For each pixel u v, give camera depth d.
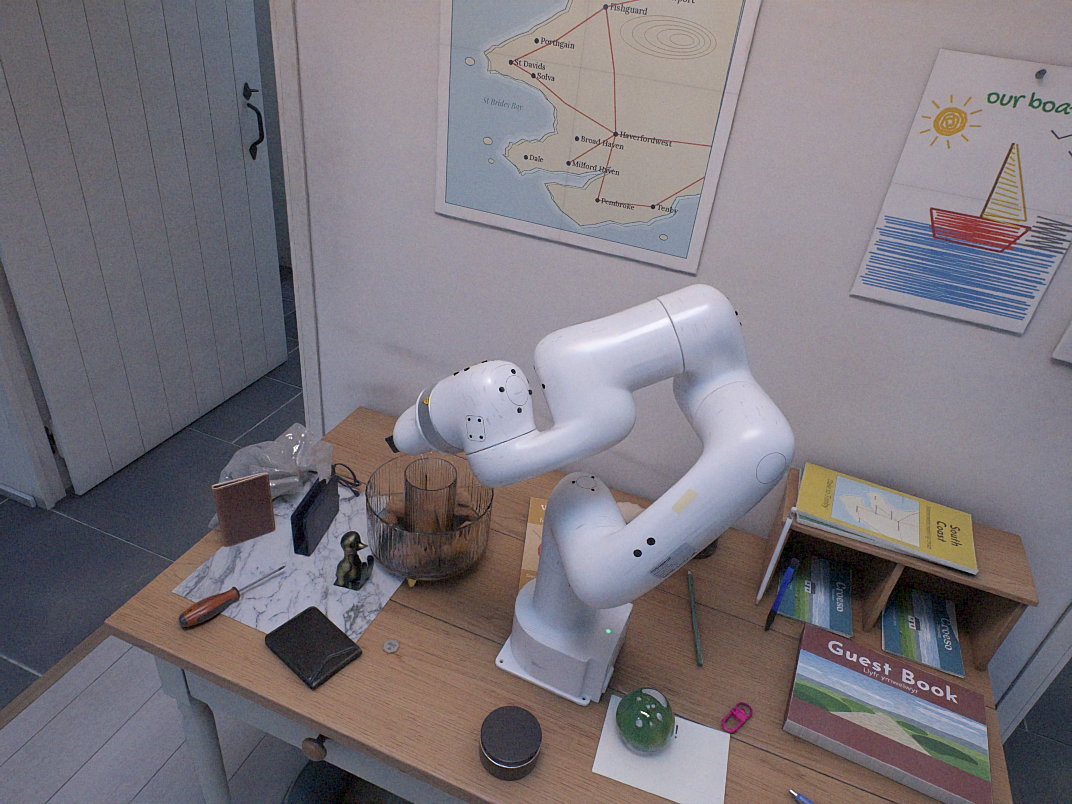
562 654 0.853
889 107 0.843
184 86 2.052
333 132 1.133
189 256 2.247
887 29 0.809
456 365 1.264
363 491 1.168
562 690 0.885
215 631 0.914
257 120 2.355
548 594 0.850
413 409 0.754
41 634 1.723
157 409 2.303
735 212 0.965
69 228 1.846
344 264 1.249
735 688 0.924
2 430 1.945
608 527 0.737
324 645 0.899
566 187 1.030
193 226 2.228
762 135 0.908
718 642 0.984
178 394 2.371
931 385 0.978
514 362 1.215
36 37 1.639
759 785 0.817
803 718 0.872
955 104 0.814
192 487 2.209
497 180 1.064
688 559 0.699
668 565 0.691
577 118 0.978
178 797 1.443
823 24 0.828
